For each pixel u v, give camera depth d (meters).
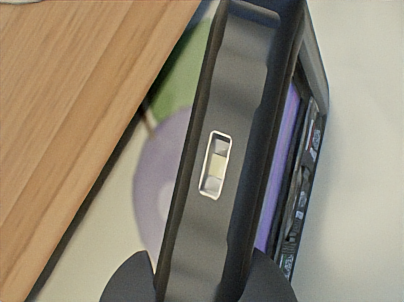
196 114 0.177
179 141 0.307
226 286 0.172
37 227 0.301
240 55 0.173
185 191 0.174
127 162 0.310
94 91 0.304
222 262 0.172
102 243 0.310
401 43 0.296
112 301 0.182
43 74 0.309
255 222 0.176
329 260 0.297
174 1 0.297
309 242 0.298
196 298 0.172
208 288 0.171
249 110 0.172
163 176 0.307
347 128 0.298
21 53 0.311
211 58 0.176
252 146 0.172
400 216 0.294
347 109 0.298
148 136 0.309
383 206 0.295
